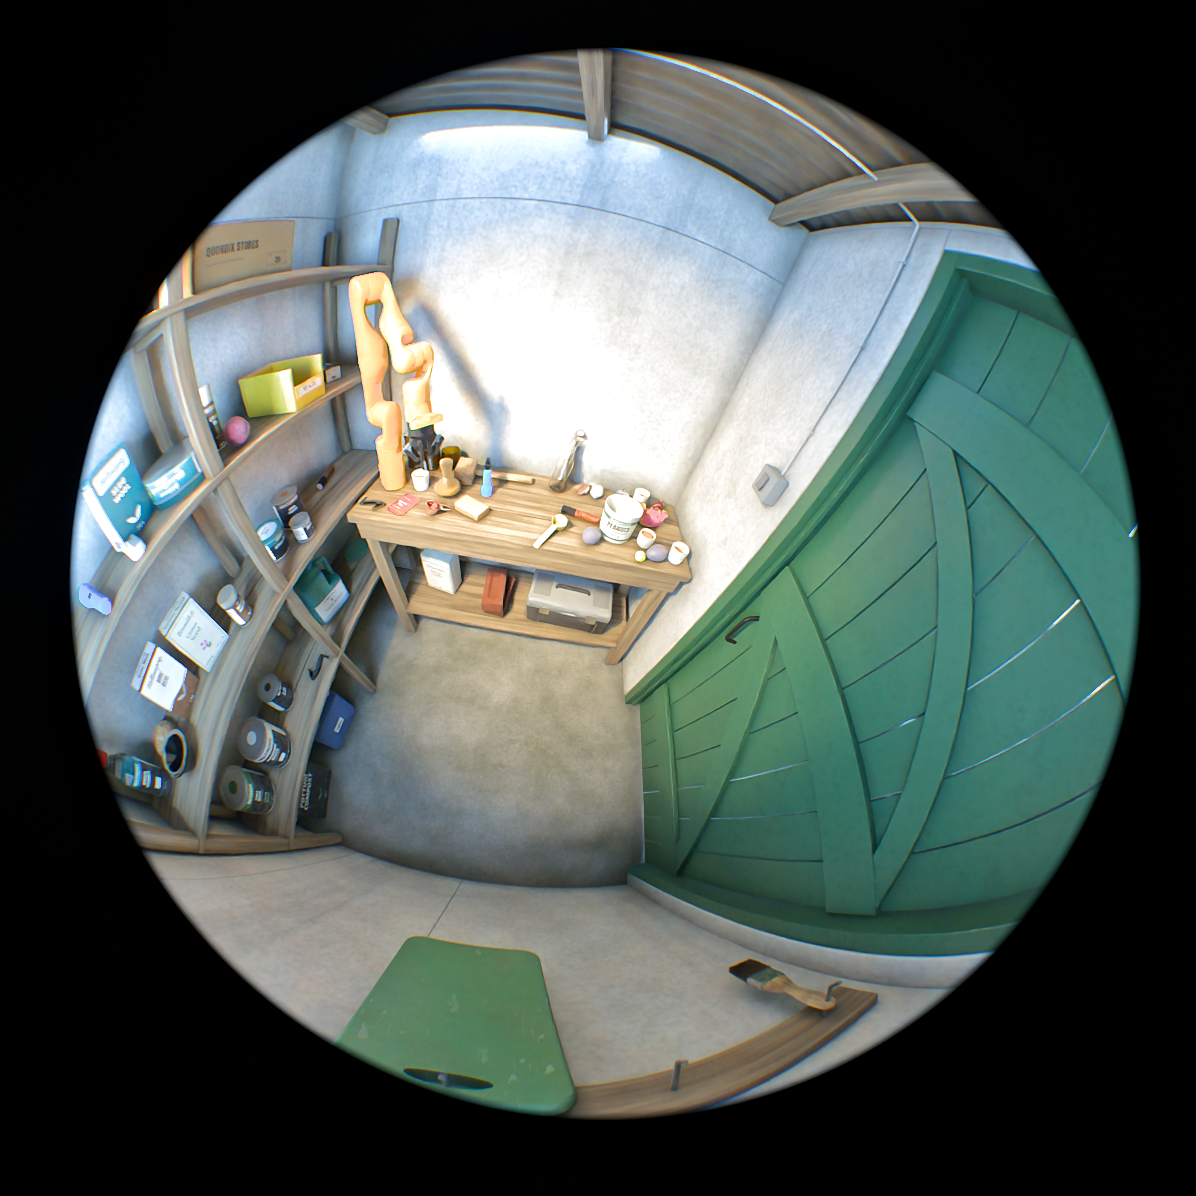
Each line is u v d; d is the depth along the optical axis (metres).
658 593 1.174
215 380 0.244
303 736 0.646
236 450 0.320
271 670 0.708
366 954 0.168
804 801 0.471
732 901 0.468
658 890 0.730
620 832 1.114
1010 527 0.180
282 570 0.591
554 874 0.923
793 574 0.672
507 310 0.709
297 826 0.613
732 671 0.863
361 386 0.819
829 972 0.139
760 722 0.691
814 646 0.559
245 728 0.458
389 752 1.042
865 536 0.481
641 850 1.072
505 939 0.402
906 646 0.360
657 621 1.326
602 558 0.994
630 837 1.106
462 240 0.490
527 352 0.833
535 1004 0.145
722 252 0.541
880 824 0.286
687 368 0.877
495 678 1.443
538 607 1.375
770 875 0.452
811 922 0.256
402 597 1.232
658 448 1.133
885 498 0.432
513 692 1.426
